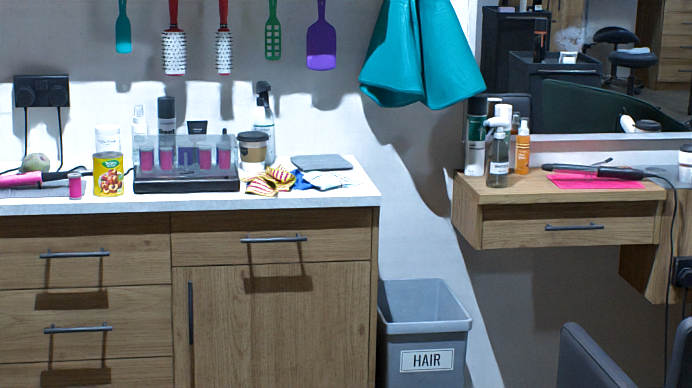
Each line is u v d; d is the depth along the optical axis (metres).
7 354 2.923
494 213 3.204
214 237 2.928
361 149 3.376
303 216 2.951
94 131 3.240
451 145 3.417
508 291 3.571
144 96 3.236
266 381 3.055
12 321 2.903
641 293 3.442
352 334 3.059
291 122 3.322
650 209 3.276
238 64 3.254
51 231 2.858
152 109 3.249
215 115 3.282
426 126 3.389
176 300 2.957
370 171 3.398
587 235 3.266
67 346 2.943
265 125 3.202
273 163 3.255
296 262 2.989
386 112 3.359
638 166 3.514
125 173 3.091
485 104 3.309
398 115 3.367
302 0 3.235
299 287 3.000
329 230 2.972
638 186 3.271
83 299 2.917
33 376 2.950
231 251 2.945
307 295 3.009
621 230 3.279
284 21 3.242
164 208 2.867
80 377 2.970
